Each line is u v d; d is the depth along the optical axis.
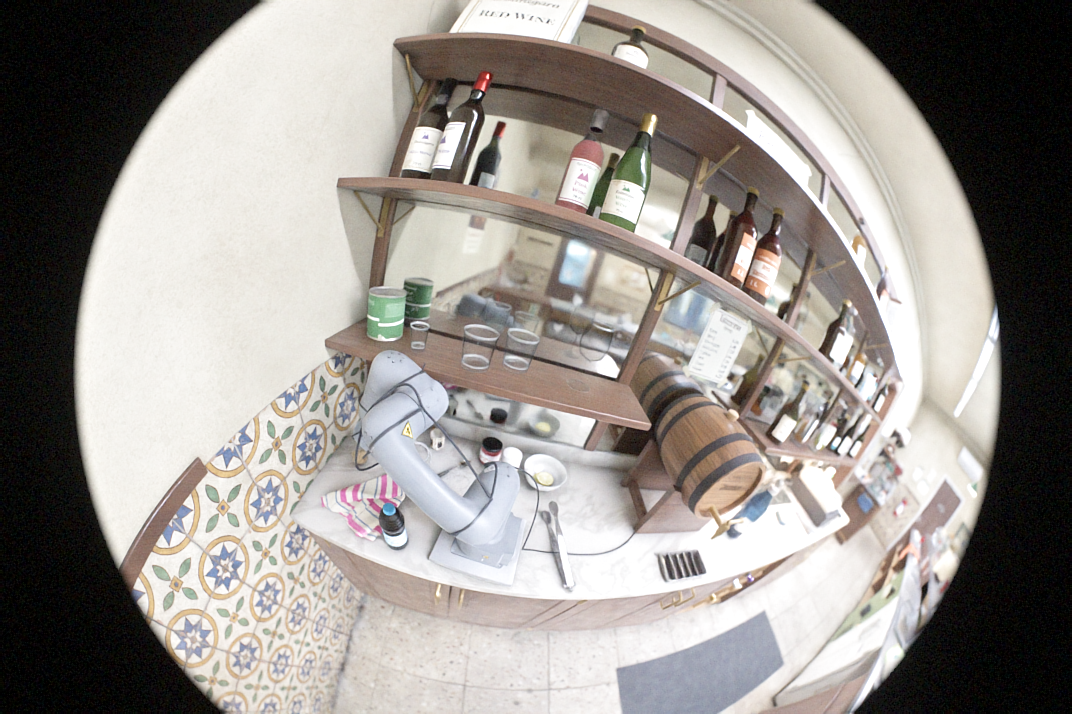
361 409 0.450
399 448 0.311
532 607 0.588
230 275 0.186
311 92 0.136
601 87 0.336
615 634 0.930
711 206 0.537
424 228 0.585
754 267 0.502
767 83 0.257
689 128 0.368
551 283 0.659
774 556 0.605
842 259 0.409
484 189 0.376
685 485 0.590
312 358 0.466
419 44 0.203
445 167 0.382
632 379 0.786
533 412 0.840
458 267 0.637
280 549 0.328
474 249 0.617
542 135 0.477
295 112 0.140
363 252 0.550
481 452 0.788
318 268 0.403
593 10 0.218
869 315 0.507
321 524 0.421
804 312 0.653
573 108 0.436
